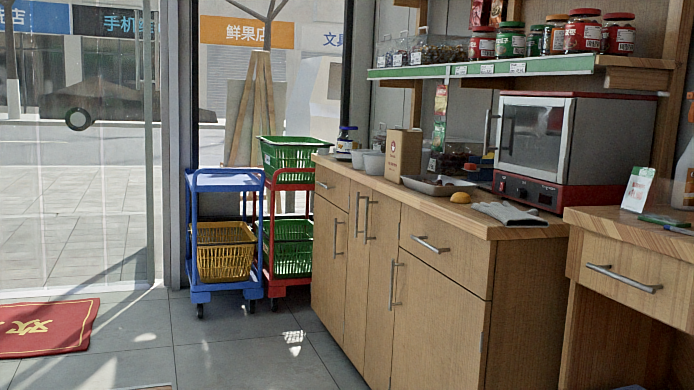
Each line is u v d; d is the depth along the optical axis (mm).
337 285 2404
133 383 2200
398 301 1813
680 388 1437
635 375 1429
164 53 3061
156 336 2621
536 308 1391
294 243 2930
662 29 1458
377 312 1983
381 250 1939
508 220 1287
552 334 1421
